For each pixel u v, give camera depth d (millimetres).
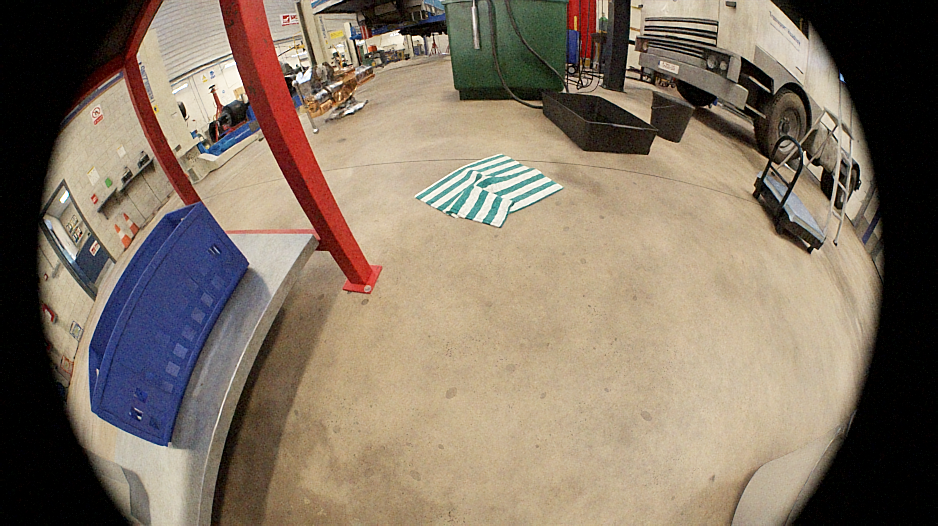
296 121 278
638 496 201
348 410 359
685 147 986
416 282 535
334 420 345
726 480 140
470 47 1243
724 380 275
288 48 7944
